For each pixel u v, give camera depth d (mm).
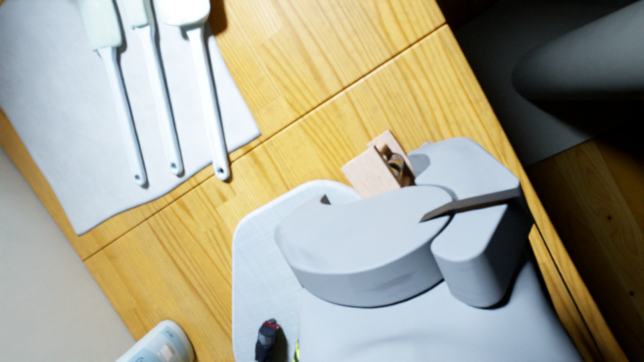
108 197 437
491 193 69
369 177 195
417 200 88
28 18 395
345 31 289
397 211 88
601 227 1003
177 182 393
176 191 398
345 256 79
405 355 54
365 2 277
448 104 279
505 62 953
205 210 392
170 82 359
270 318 363
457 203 72
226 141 356
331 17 289
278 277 344
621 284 1031
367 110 302
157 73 350
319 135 323
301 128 326
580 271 1055
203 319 445
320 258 84
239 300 371
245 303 369
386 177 192
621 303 1045
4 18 406
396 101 292
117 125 399
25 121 446
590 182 980
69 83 404
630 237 988
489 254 58
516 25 922
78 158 435
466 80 270
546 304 63
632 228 980
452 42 265
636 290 1022
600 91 547
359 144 313
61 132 432
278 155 342
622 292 1035
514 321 58
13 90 437
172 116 370
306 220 119
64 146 437
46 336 423
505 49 945
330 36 294
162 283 451
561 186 1006
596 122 926
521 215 70
